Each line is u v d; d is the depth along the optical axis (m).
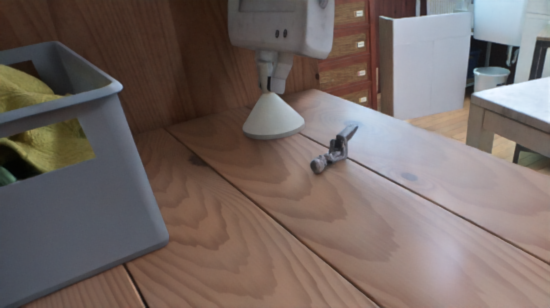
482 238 0.335
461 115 2.911
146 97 0.542
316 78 0.693
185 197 0.409
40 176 0.255
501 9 2.521
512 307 0.274
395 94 2.718
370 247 0.331
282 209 0.382
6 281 0.275
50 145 0.305
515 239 0.332
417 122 2.831
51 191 0.264
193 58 0.552
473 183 0.406
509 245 0.327
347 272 0.309
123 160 0.282
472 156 0.454
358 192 0.401
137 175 0.295
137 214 0.310
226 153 0.488
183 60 0.546
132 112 0.541
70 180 0.268
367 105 2.850
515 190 0.393
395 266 0.312
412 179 0.417
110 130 0.267
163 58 0.530
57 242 0.284
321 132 0.525
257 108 0.513
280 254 0.329
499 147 2.468
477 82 2.946
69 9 0.444
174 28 0.519
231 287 0.301
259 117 0.512
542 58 2.122
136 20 0.489
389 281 0.299
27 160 0.275
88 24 0.462
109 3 0.463
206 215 0.380
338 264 0.316
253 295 0.293
